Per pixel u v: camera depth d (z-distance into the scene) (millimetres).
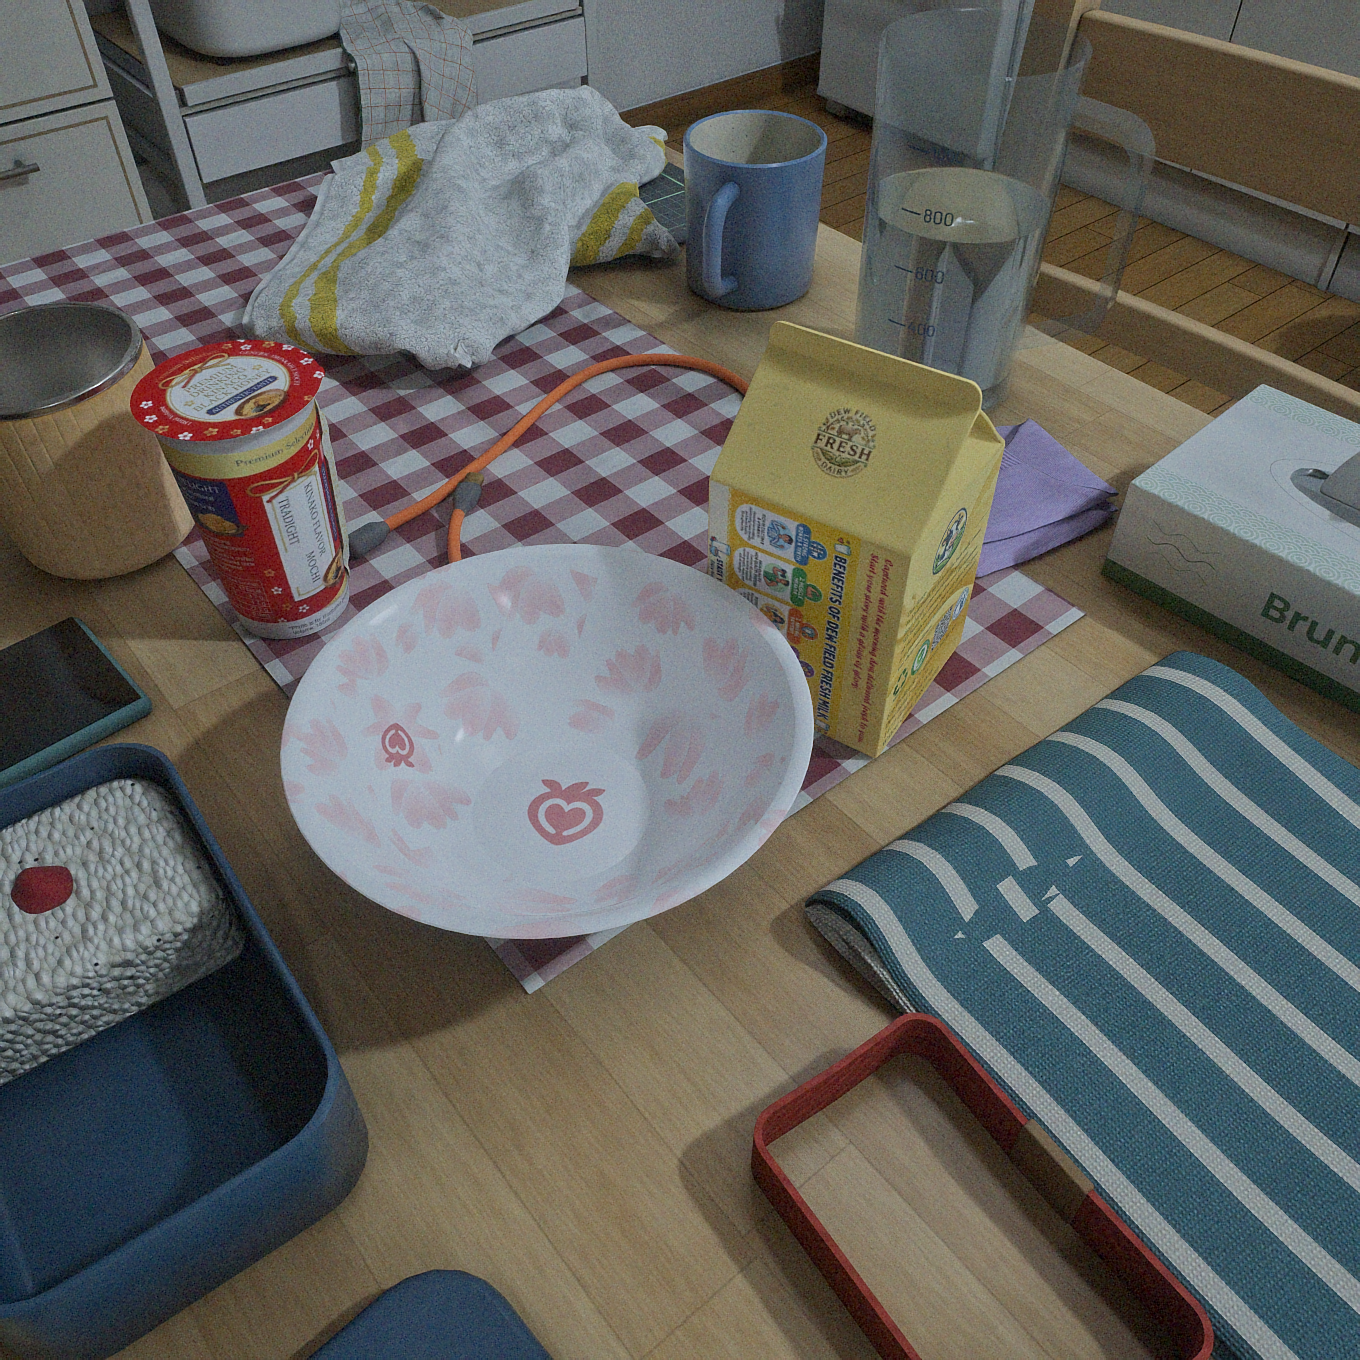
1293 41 2000
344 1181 343
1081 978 399
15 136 1539
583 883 413
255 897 427
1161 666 496
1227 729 464
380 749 424
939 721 486
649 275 752
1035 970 401
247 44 1673
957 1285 336
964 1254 342
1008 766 457
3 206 1575
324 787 385
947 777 465
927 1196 353
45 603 538
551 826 431
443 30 1777
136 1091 373
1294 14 1980
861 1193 354
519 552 457
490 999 399
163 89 1610
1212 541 497
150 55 1577
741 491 421
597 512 581
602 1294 334
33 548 531
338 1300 334
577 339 695
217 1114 368
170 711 491
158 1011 393
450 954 411
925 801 457
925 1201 352
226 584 502
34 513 511
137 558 542
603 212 743
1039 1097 368
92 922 375
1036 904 417
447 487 586
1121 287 2181
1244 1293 329
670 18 2557
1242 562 492
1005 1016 388
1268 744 462
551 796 440
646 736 455
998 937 408
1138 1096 369
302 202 825
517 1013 395
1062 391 657
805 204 681
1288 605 486
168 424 440
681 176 849
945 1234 345
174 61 1707
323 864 437
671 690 454
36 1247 341
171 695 497
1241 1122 364
